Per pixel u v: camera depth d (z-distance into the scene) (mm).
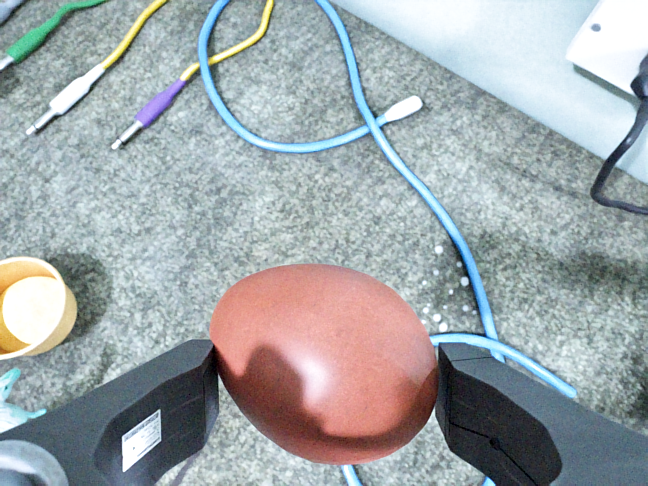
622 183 424
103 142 430
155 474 123
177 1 486
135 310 379
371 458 133
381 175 423
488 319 373
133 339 372
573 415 108
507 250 401
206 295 384
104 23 475
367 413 123
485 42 417
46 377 361
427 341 139
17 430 100
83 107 442
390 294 143
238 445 347
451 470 344
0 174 418
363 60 465
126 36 462
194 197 413
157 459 123
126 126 436
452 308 384
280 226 405
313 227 405
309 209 411
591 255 401
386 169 425
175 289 385
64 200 410
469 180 423
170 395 126
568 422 105
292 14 483
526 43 393
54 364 364
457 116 445
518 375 129
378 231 405
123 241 398
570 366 370
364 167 425
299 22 479
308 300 133
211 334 154
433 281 391
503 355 372
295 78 456
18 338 362
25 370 363
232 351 139
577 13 348
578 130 430
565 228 409
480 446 128
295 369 125
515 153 433
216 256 395
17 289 375
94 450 94
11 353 332
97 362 365
